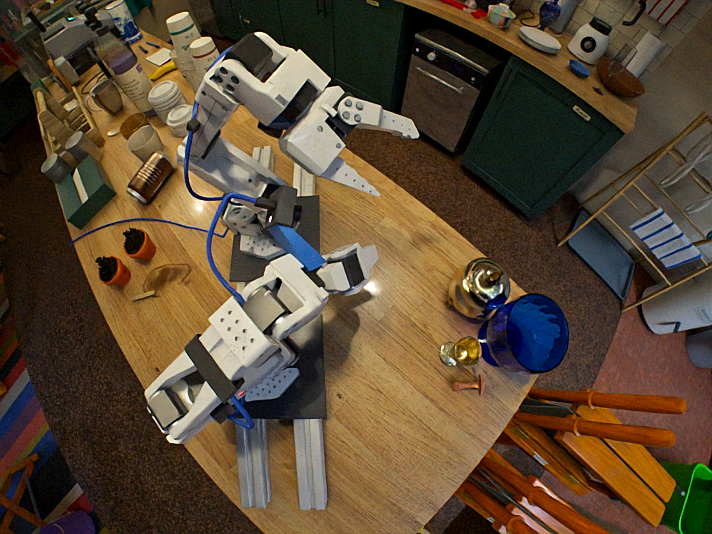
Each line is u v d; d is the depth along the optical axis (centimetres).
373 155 174.7
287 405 37.8
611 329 137.6
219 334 20.1
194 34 50.3
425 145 179.4
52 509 91.1
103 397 118.6
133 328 45.1
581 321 139.5
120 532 92.9
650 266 147.1
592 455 37.5
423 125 164.2
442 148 177.9
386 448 39.9
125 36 80.9
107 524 93.5
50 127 46.8
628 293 145.8
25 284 139.0
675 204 99.7
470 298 39.2
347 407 42.1
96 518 93.8
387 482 38.0
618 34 81.3
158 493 103.8
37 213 160.6
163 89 56.9
